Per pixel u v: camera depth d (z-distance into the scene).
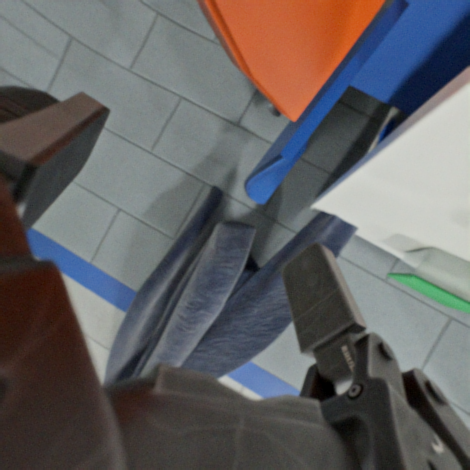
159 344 0.683
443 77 0.506
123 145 0.856
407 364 0.760
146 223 0.841
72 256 0.858
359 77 0.595
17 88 0.057
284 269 0.113
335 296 0.086
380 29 0.236
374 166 0.306
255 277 0.700
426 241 0.469
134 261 0.840
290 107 0.150
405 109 0.619
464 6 0.421
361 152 0.790
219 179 0.825
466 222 0.317
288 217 0.802
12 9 0.894
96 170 0.861
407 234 0.491
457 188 0.258
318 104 0.237
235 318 0.691
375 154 0.287
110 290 0.843
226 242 0.621
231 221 0.664
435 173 0.252
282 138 0.277
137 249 0.840
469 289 0.657
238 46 0.098
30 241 0.873
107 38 0.872
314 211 0.754
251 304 0.683
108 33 0.872
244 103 0.826
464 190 0.255
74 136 0.051
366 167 0.320
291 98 0.145
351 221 0.632
